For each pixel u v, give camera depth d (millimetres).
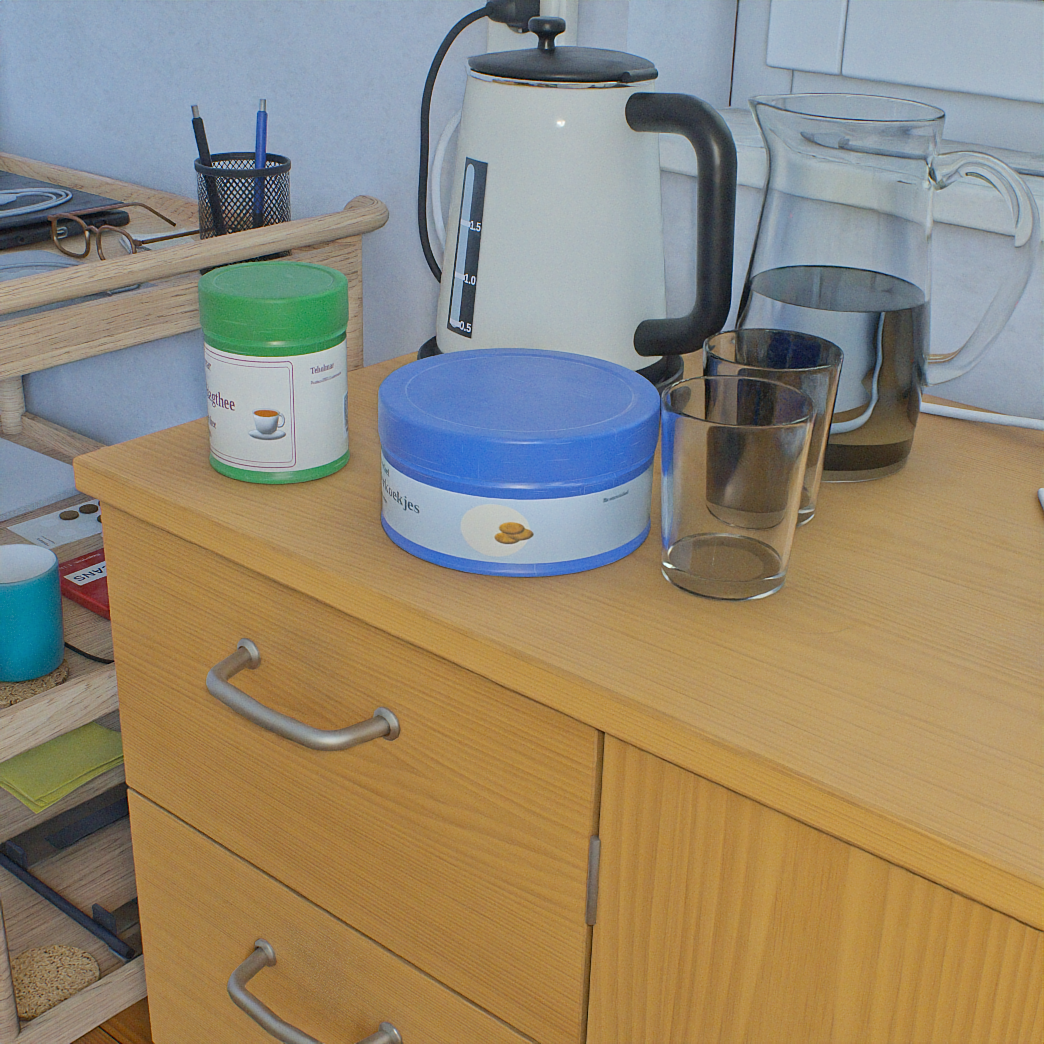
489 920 792
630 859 709
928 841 581
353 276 1355
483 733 751
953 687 682
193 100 1507
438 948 829
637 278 959
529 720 726
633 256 953
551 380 826
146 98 1555
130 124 1585
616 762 696
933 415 1015
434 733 776
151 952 1051
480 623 725
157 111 1549
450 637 727
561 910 752
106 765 1721
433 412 774
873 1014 641
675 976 713
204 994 1019
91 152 1644
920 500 880
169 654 918
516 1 1161
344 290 859
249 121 1463
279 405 854
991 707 667
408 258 1378
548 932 764
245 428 861
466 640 720
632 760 689
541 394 804
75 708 1250
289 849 896
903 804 596
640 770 688
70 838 1583
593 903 732
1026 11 1083
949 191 1002
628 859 710
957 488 898
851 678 687
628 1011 742
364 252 1413
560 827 734
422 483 770
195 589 879
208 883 970
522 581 768
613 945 735
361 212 1265
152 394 1703
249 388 850
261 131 1312
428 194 1338
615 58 935
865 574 787
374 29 1322
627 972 734
